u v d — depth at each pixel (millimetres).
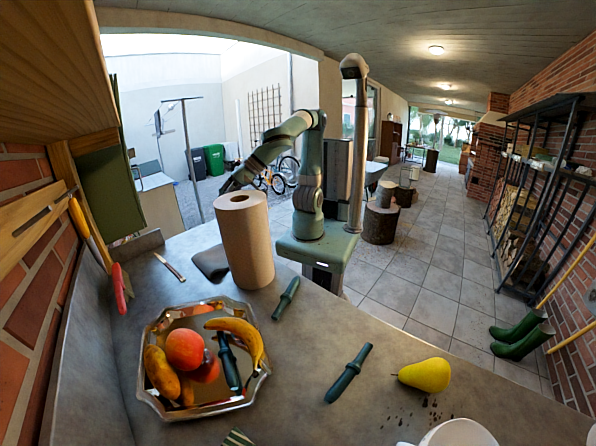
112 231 549
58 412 71
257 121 4518
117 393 183
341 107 3714
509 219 1422
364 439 172
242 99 4597
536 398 126
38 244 184
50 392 80
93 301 296
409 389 233
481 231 2217
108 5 625
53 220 228
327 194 901
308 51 2417
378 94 4936
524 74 1373
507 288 1135
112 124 369
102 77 114
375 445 160
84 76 95
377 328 367
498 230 1791
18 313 98
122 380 218
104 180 483
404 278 1625
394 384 249
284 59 3231
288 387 267
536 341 544
